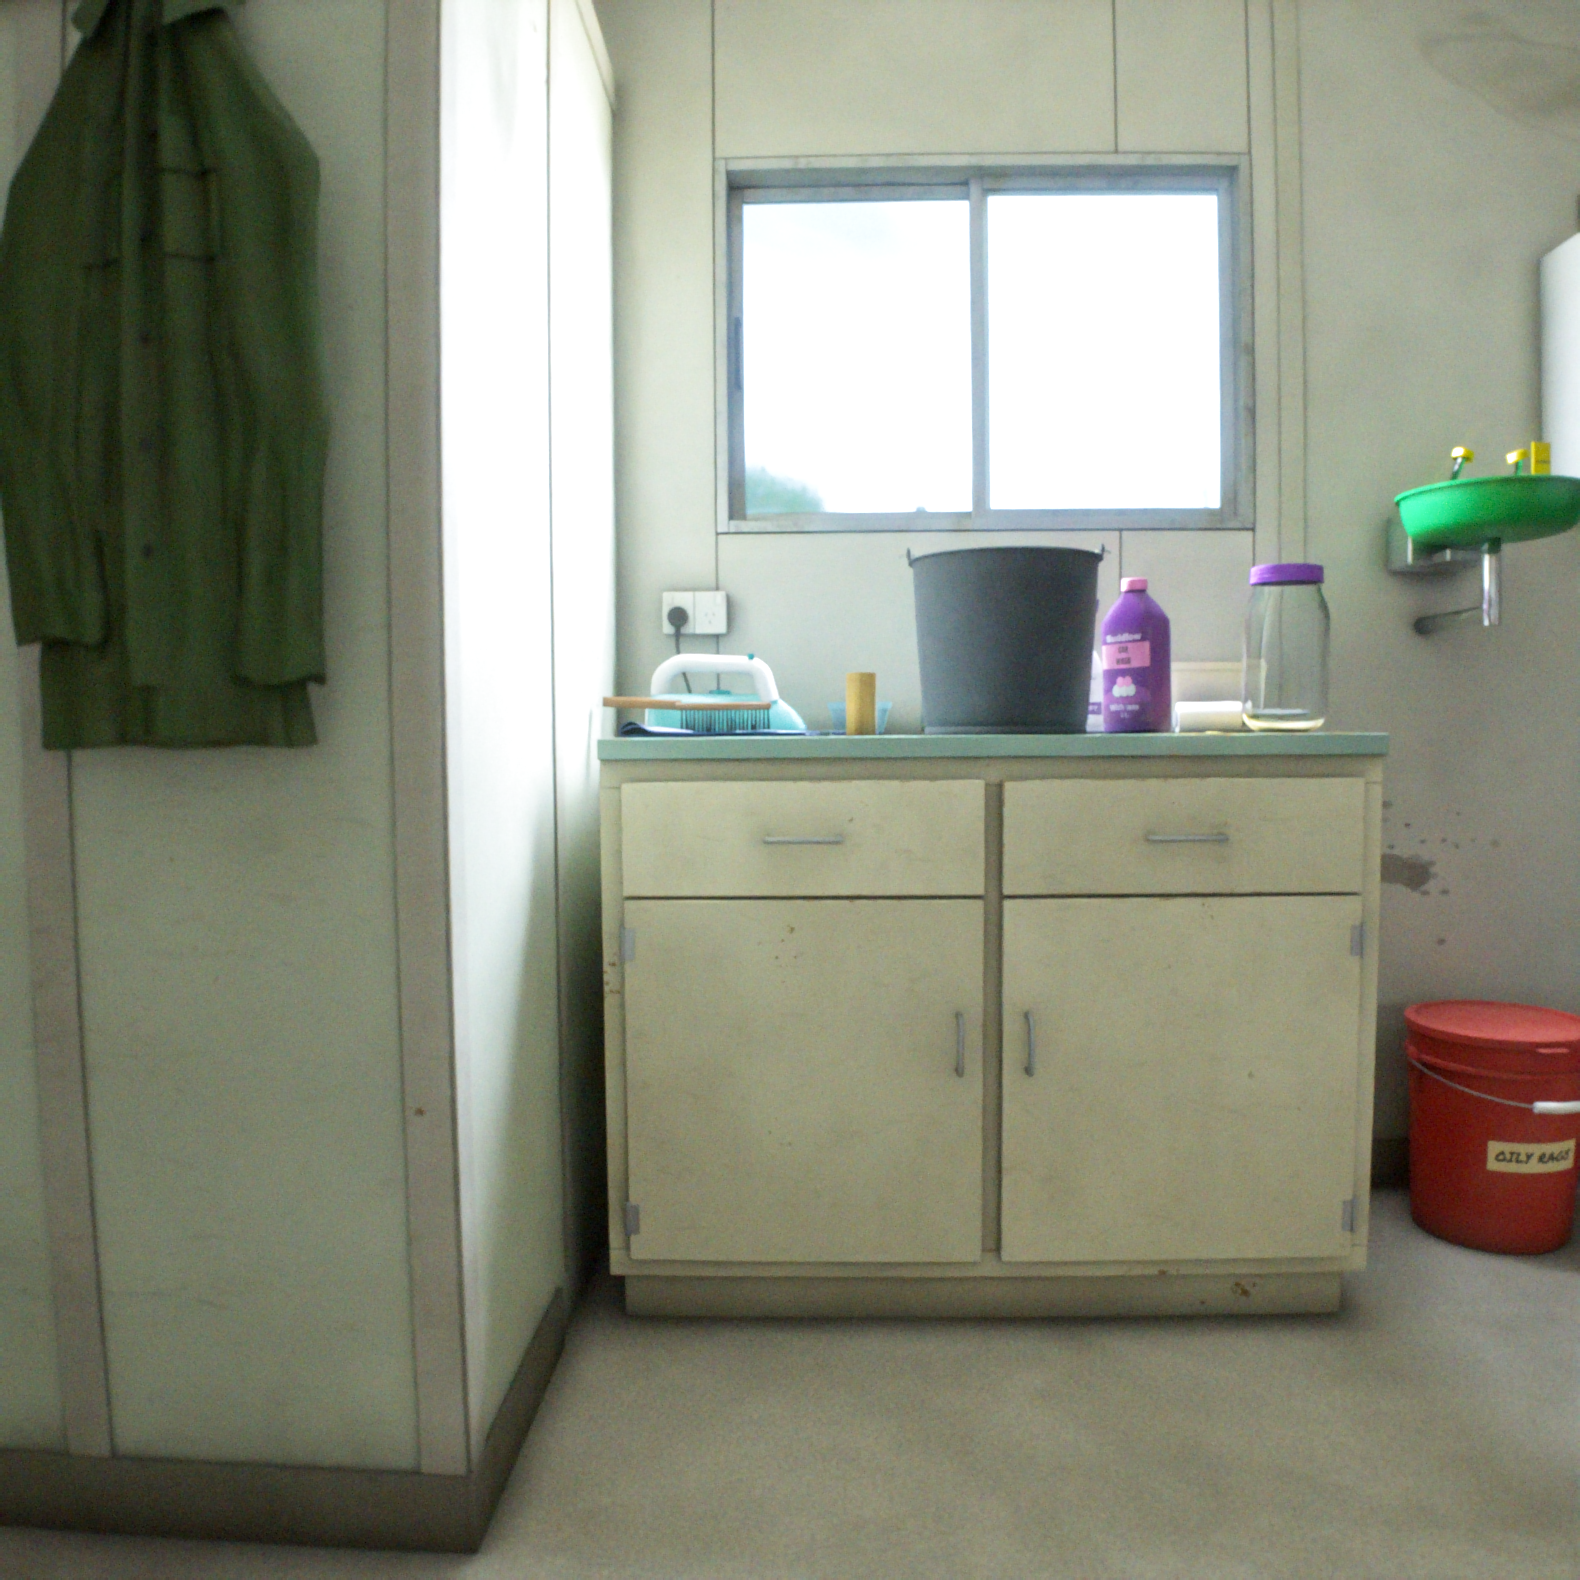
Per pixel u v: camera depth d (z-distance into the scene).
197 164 1.062
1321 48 2.109
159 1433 1.233
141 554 1.077
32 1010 1.212
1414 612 2.161
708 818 1.640
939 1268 1.685
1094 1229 1.654
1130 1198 1.650
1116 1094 1.643
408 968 1.191
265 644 1.074
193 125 1.062
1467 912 2.187
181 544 1.080
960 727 1.724
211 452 1.084
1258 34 2.112
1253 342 2.146
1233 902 1.623
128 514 1.070
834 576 2.191
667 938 1.651
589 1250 1.891
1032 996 1.639
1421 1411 1.456
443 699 1.180
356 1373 1.222
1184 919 1.627
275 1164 1.212
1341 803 1.611
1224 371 2.184
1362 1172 1.658
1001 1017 1.649
